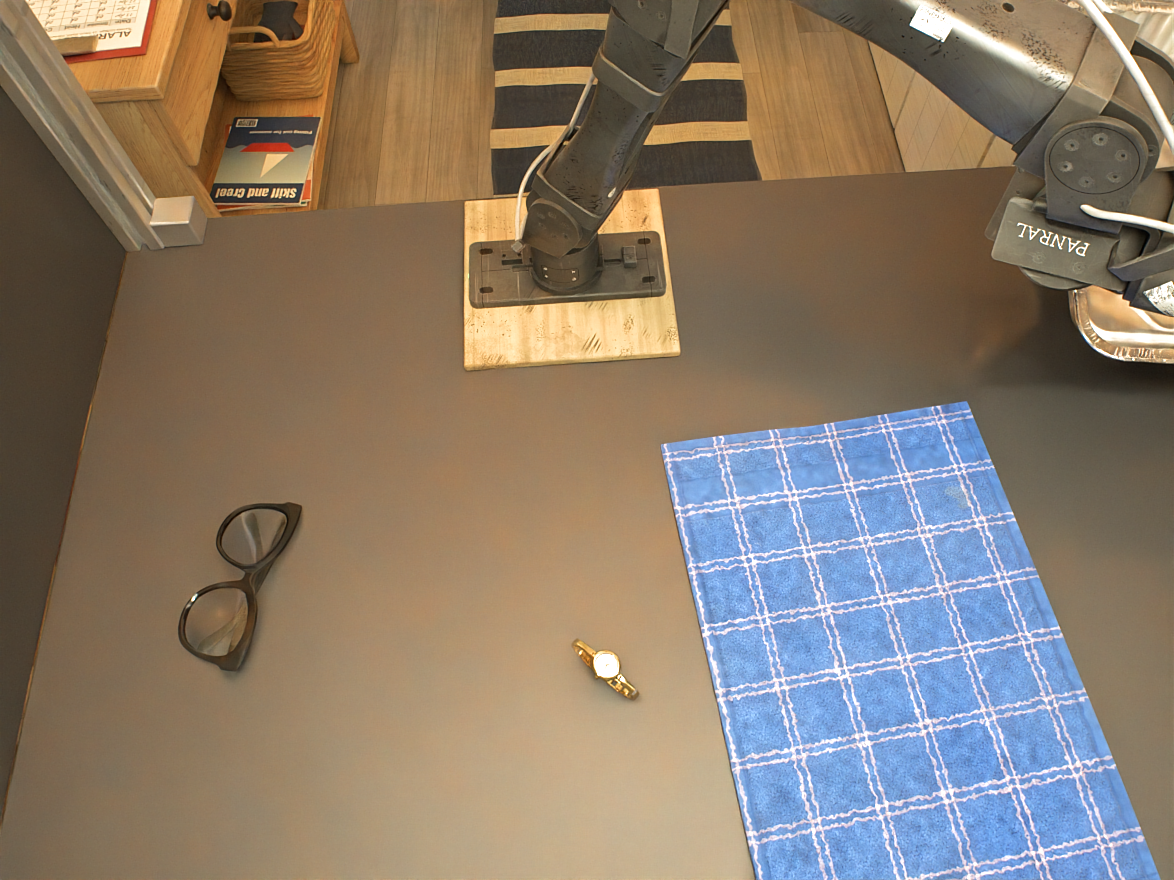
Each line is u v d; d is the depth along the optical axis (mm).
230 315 848
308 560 730
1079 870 608
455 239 888
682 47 511
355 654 692
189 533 742
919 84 2003
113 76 1155
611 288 831
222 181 1896
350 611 709
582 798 641
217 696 678
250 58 1918
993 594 703
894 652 683
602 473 763
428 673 685
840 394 797
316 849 626
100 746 661
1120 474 756
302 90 2012
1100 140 428
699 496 747
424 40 2390
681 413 790
